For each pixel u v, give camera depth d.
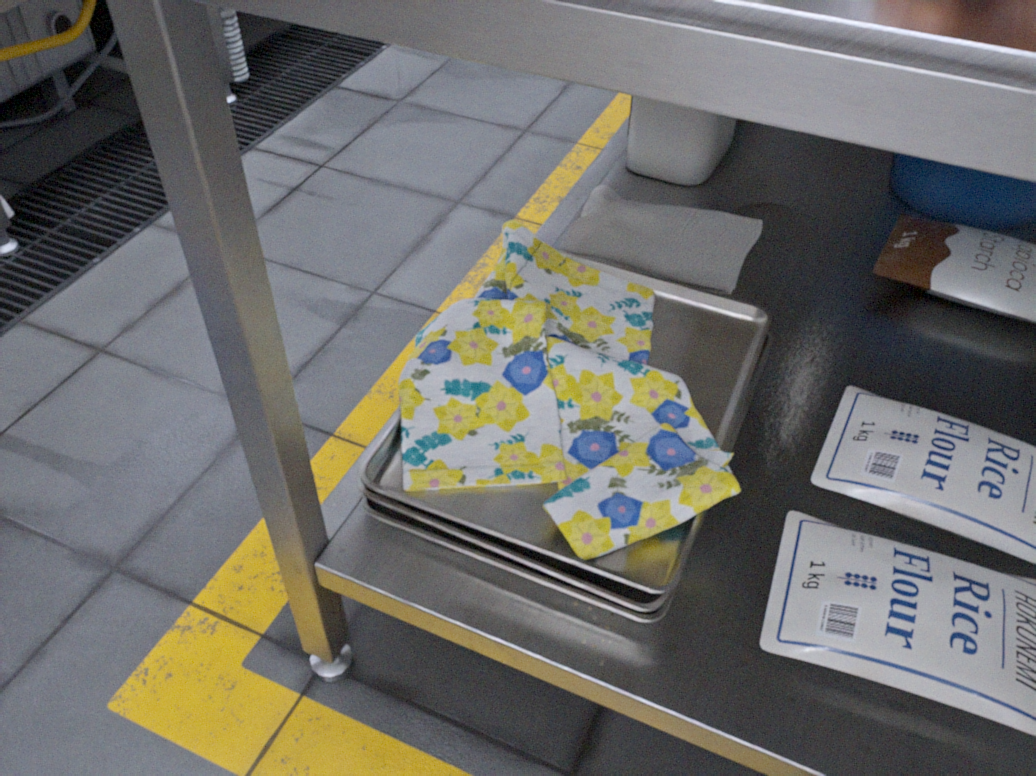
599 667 0.778
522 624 0.807
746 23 0.337
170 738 0.956
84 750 0.946
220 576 1.100
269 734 0.960
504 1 0.372
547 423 0.908
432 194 1.714
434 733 0.963
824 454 0.917
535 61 0.383
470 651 1.032
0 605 1.068
